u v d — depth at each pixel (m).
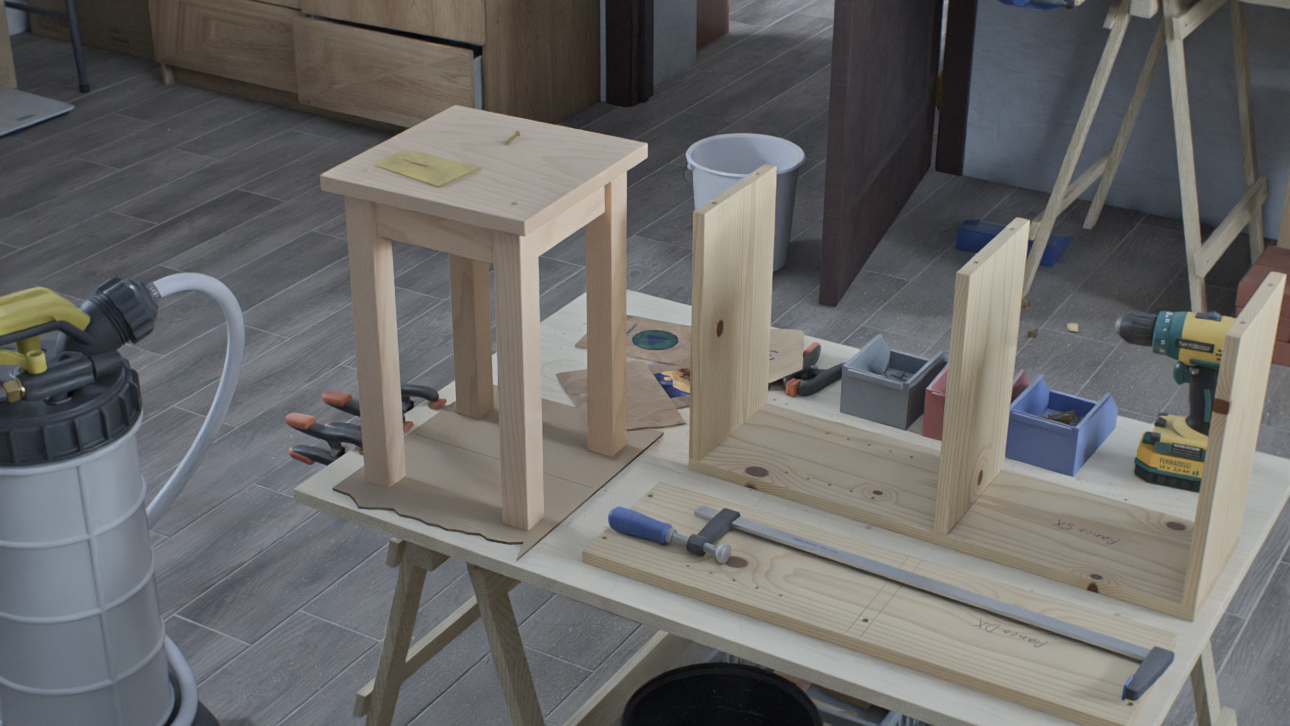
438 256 4.506
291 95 5.410
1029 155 4.879
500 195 2.267
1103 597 2.305
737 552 2.356
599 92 5.490
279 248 4.542
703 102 5.505
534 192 2.276
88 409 2.528
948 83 4.899
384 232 2.350
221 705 2.954
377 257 2.369
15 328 2.512
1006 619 2.230
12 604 2.619
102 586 2.632
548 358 2.870
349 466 2.576
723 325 2.518
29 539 2.564
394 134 5.250
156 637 2.774
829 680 2.166
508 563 2.365
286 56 5.291
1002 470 2.541
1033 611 2.245
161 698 2.811
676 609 2.276
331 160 5.068
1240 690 3.004
